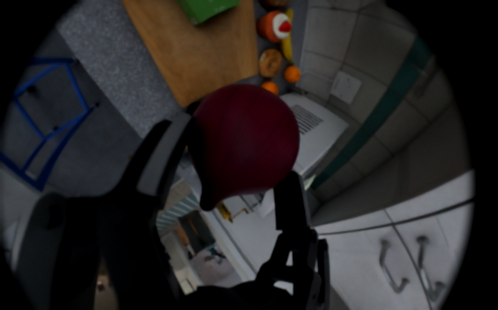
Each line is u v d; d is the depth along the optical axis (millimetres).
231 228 646
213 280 4186
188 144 57
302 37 181
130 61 94
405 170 109
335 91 243
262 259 550
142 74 124
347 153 344
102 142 630
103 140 628
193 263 4583
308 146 230
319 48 181
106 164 770
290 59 218
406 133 113
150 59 112
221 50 149
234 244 610
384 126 168
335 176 457
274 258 58
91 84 309
